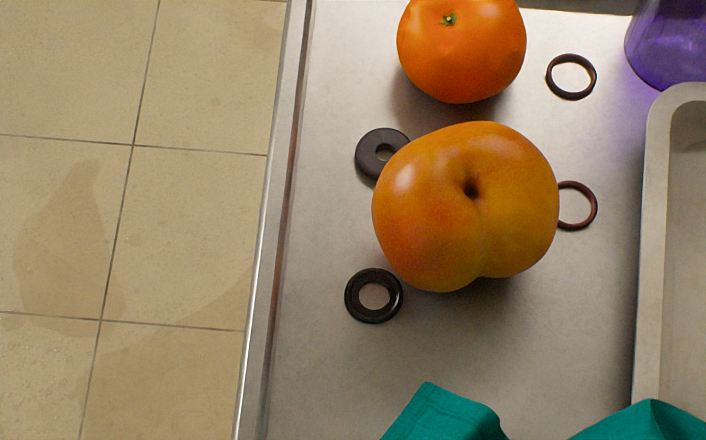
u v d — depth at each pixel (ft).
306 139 2.012
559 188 1.984
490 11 1.936
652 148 1.927
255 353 1.747
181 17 5.290
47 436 4.478
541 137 2.024
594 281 1.914
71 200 4.895
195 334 4.662
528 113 2.043
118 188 4.924
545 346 1.865
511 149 1.740
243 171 4.971
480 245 1.730
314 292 1.895
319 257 1.920
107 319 4.680
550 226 1.756
